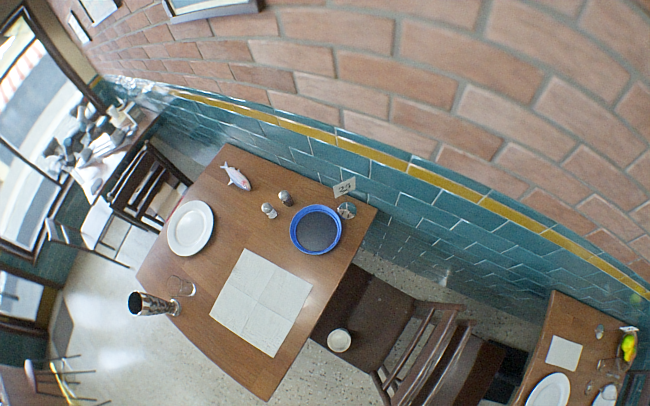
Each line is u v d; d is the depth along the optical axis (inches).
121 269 63.31
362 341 34.58
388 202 30.00
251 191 36.34
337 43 13.64
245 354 25.41
